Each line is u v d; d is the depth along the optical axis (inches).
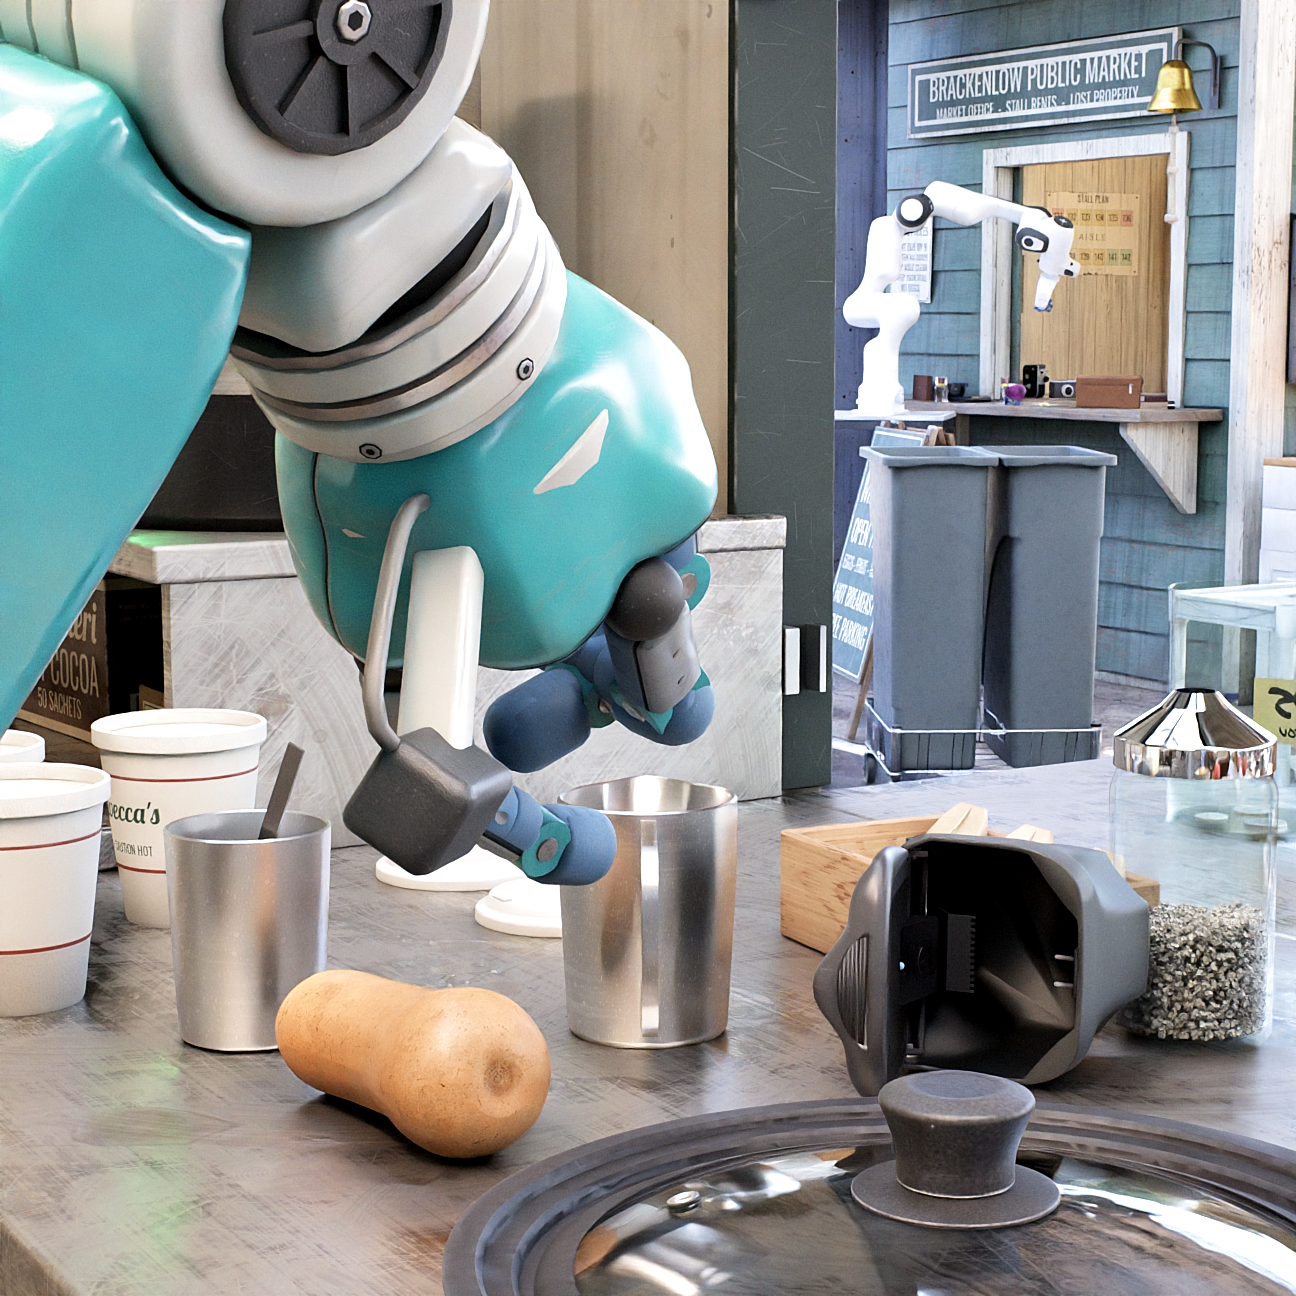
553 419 17.63
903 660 241.11
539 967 44.49
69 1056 39.17
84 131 14.05
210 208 15.46
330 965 44.65
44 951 41.33
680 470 18.32
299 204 15.07
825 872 45.10
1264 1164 32.32
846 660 293.63
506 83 69.91
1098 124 327.44
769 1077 38.04
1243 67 304.20
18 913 40.98
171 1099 37.01
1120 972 37.87
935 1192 28.39
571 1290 28.31
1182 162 314.20
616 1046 39.61
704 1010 39.72
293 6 14.40
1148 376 429.38
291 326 16.06
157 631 67.32
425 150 15.64
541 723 20.41
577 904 39.57
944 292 357.63
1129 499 327.98
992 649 250.57
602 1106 36.65
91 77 14.29
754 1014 41.48
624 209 64.98
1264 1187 31.83
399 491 17.58
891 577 240.73
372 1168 33.99
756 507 59.65
